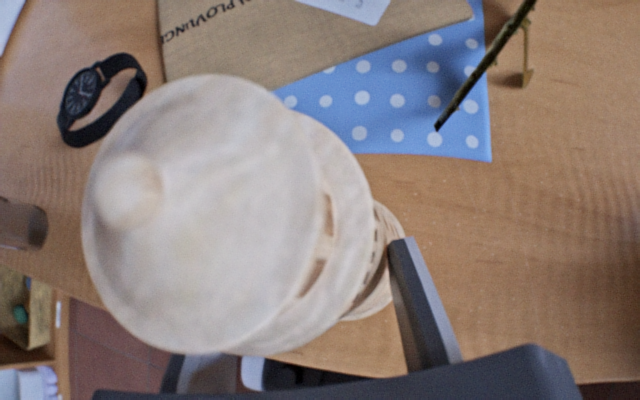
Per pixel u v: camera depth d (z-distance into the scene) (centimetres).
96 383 107.3
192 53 26.2
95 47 30.1
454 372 6.3
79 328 112.2
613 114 19.1
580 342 17.5
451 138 21.4
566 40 20.7
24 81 32.8
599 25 20.1
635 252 17.4
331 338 21.1
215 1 26.7
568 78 20.3
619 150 18.7
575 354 17.4
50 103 30.5
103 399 6.6
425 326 8.8
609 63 19.6
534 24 21.4
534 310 18.7
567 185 19.4
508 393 5.6
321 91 23.8
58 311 106.0
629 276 17.2
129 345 106.5
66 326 112.5
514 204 20.0
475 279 19.9
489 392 5.7
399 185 21.8
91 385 107.7
